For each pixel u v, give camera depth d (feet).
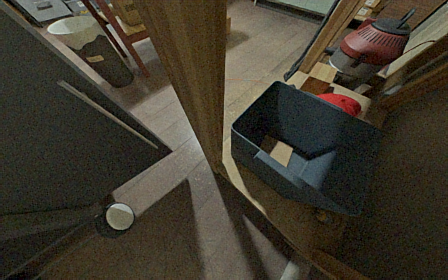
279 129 1.570
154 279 1.451
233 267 1.504
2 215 0.763
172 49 0.284
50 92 0.519
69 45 2.109
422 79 1.520
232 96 2.911
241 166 1.486
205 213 1.773
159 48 0.329
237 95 2.928
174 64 0.331
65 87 0.500
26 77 0.453
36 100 0.510
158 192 1.904
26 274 1.373
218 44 0.291
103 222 1.310
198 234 1.657
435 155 1.093
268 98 1.330
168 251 1.572
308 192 0.780
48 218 0.927
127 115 0.815
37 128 0.575
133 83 3.118
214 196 1.880
